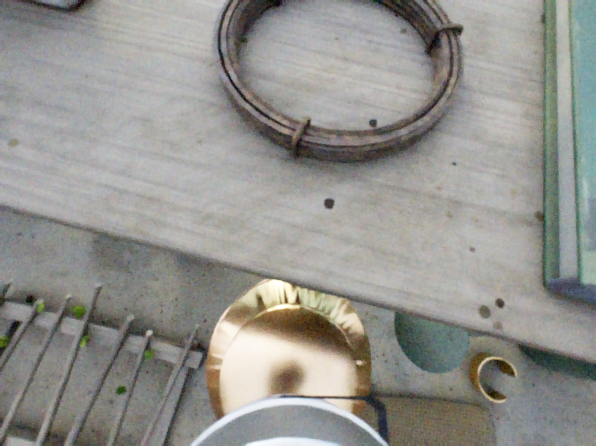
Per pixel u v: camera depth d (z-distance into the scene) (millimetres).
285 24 124
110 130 101
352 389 205
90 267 463
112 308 445
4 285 406
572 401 443
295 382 195
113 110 104
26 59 109
